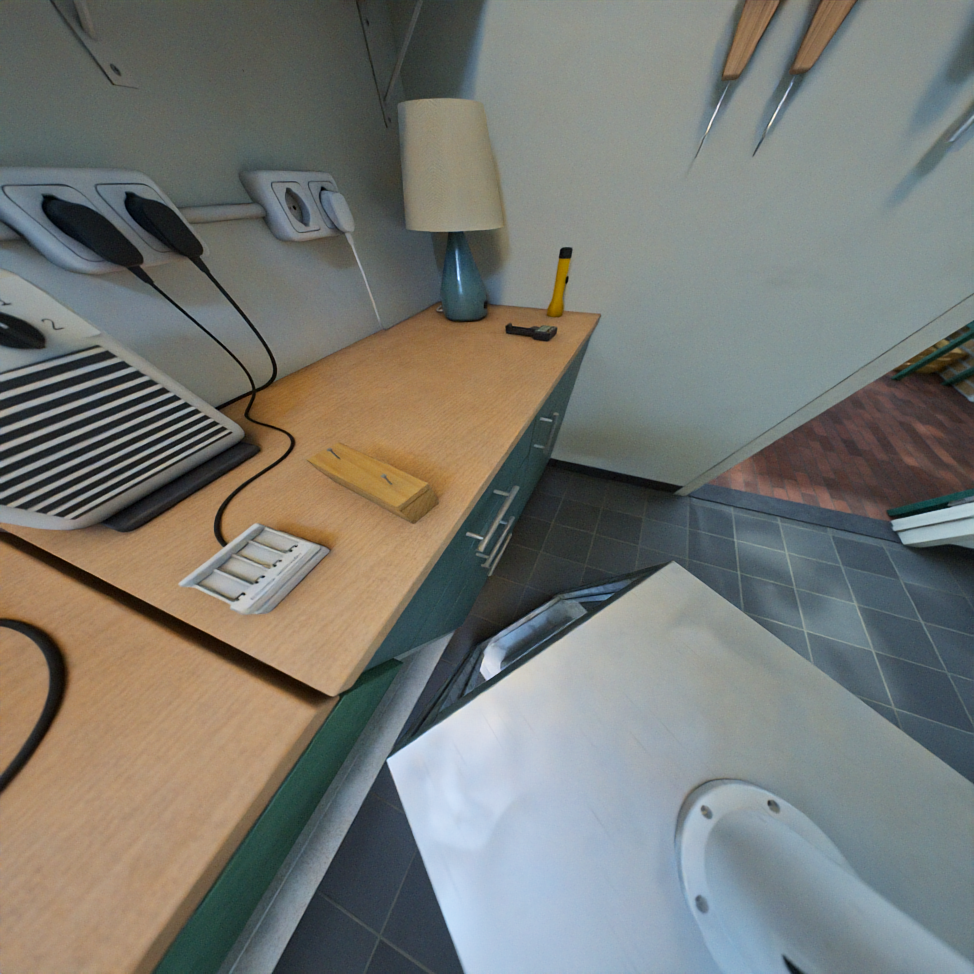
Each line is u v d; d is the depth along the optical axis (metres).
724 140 0.433
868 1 0.321
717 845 0.187
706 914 0.175
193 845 0.147
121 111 0.270
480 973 0.167
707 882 0.182
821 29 0.322
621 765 0.226
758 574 1.063
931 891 0.184
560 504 1.305
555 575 1.071
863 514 1.242
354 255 0.532
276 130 0.370
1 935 0.130
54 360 0.206
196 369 0.395
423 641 0.428
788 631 0.929
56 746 0.174
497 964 0.169
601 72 0.414
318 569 0.251
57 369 0.210
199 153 0.321
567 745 0.234
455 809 0.211
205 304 0.377
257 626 0.219
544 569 1.088
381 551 0.262
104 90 0.258
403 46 0.411
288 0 0.334
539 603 1.001
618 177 0.501
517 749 0.233
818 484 1.366
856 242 0.481
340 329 0.568
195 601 0.233
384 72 0.453
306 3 0.348
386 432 0.387
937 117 0.366
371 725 0.501
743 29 0.336
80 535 0.279
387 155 0.511
